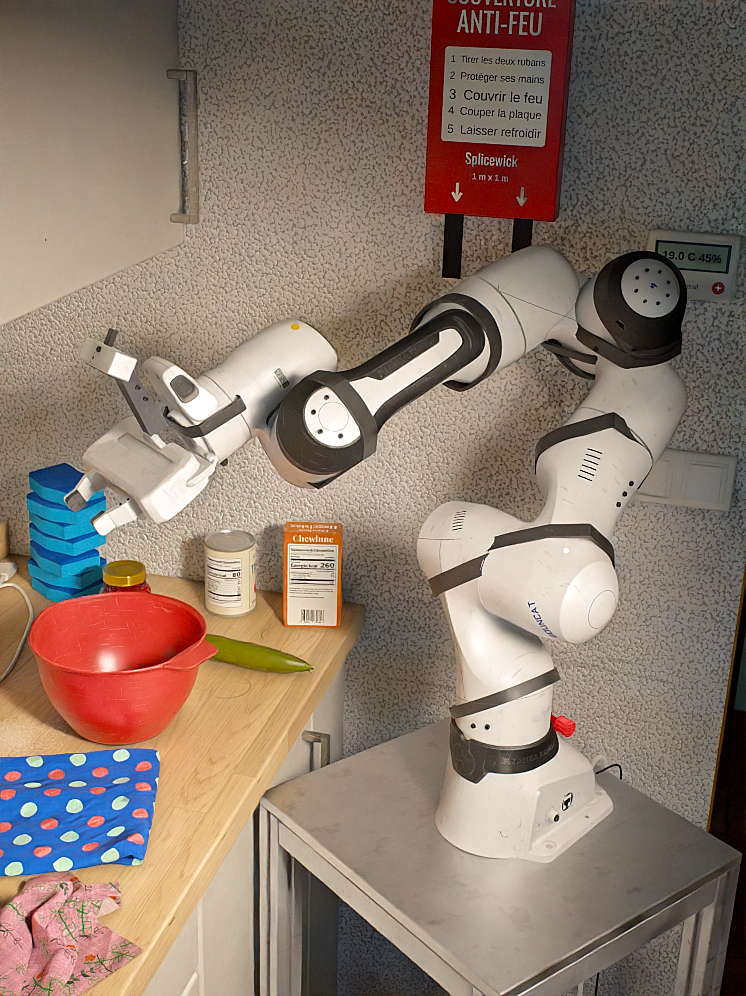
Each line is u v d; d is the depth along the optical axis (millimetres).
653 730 1947
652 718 1941
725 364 1732
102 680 1522
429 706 2031
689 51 1611
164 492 1312
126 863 1393
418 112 1720
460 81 1643
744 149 1634
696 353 1737
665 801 1984
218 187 1825
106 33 1557
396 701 2043
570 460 1448
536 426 1829
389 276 1807
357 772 1673
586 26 1631
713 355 1732
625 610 1891
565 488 1428
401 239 1785
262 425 1419
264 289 1861
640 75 1635
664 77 1628
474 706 1475
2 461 2074
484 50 1623
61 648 1672
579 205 1709
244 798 1518
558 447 1468
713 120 1631
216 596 1928
